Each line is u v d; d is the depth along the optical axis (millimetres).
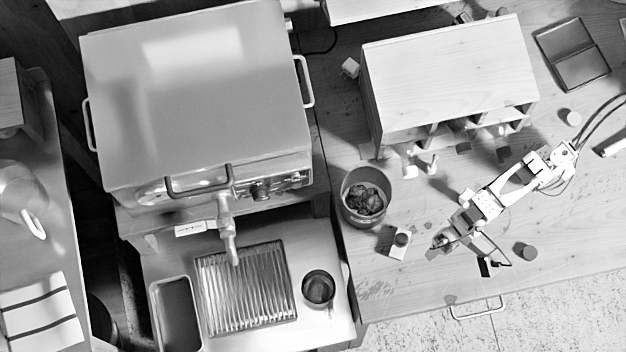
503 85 1883
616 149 2052
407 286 1999
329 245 2285
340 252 2777
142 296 2898
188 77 1789
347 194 2021
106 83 1787
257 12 1821
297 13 2048
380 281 2001
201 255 2257
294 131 1763
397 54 1900
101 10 1845
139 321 2880
